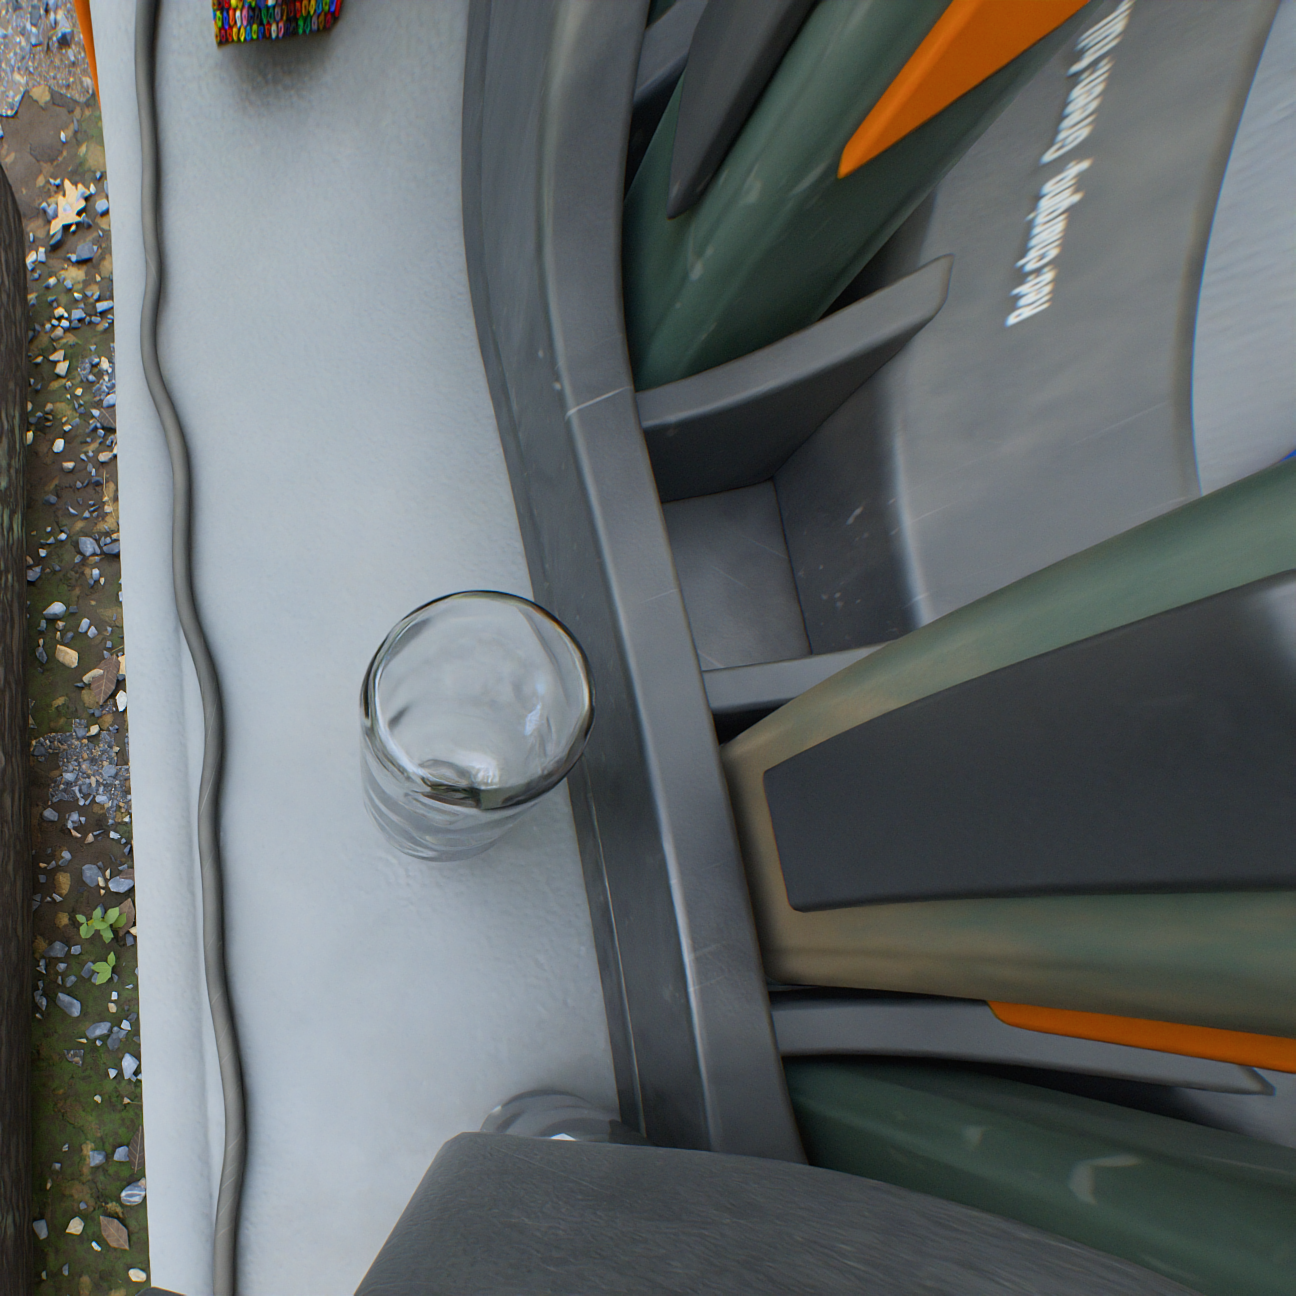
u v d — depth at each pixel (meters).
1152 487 0.147
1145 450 0.148
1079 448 0.150
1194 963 0.087
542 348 0.169
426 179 0.248
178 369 0.258
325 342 0.247
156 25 0.281
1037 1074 0.145
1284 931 0.083
